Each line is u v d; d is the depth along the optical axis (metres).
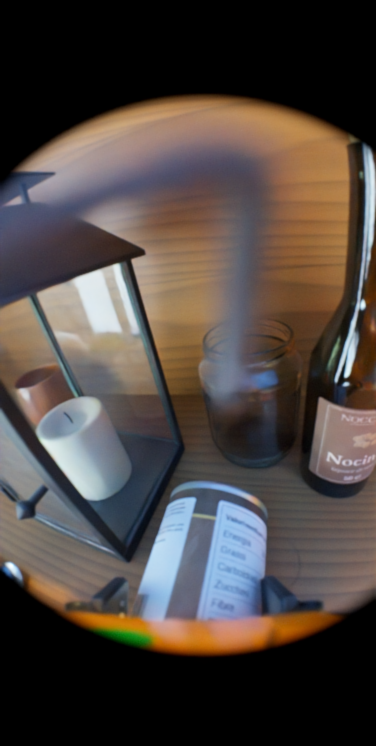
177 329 0.319
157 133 0.203
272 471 0.244
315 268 0.245
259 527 0.150
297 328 0.285
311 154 0.190
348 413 0.154
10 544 0.205
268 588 0.111
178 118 0.192
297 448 0.263
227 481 0.243
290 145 0.189
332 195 0.205
